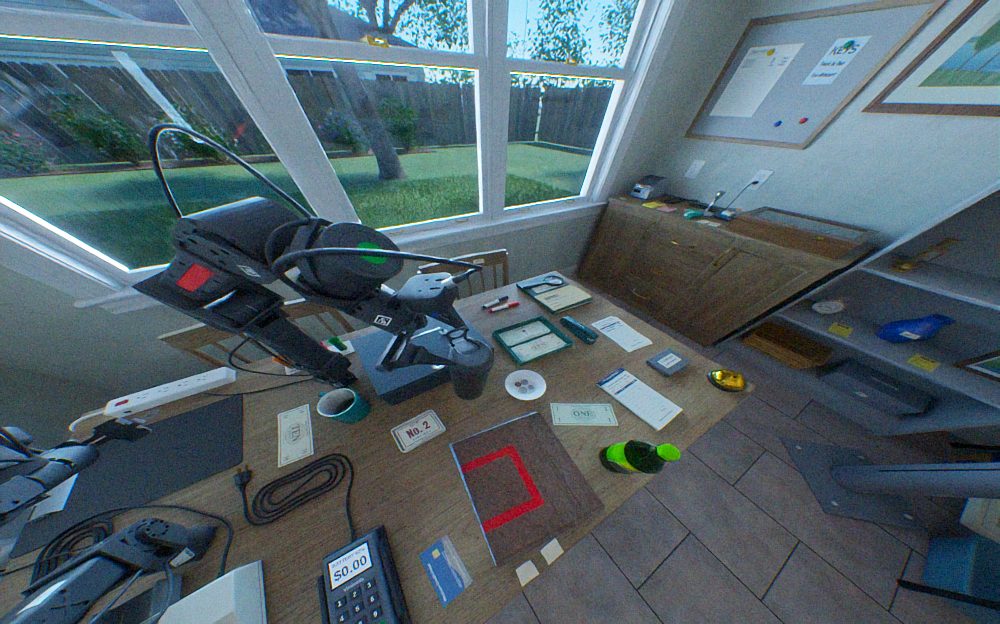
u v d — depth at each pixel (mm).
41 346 876
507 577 396
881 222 1125
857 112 1036
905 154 1002
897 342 1154
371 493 476
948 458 1178
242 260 190
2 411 804
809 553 918
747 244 1212
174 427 559
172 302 306
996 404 937
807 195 1252
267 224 196
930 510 1024
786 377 1435
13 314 781
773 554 914
